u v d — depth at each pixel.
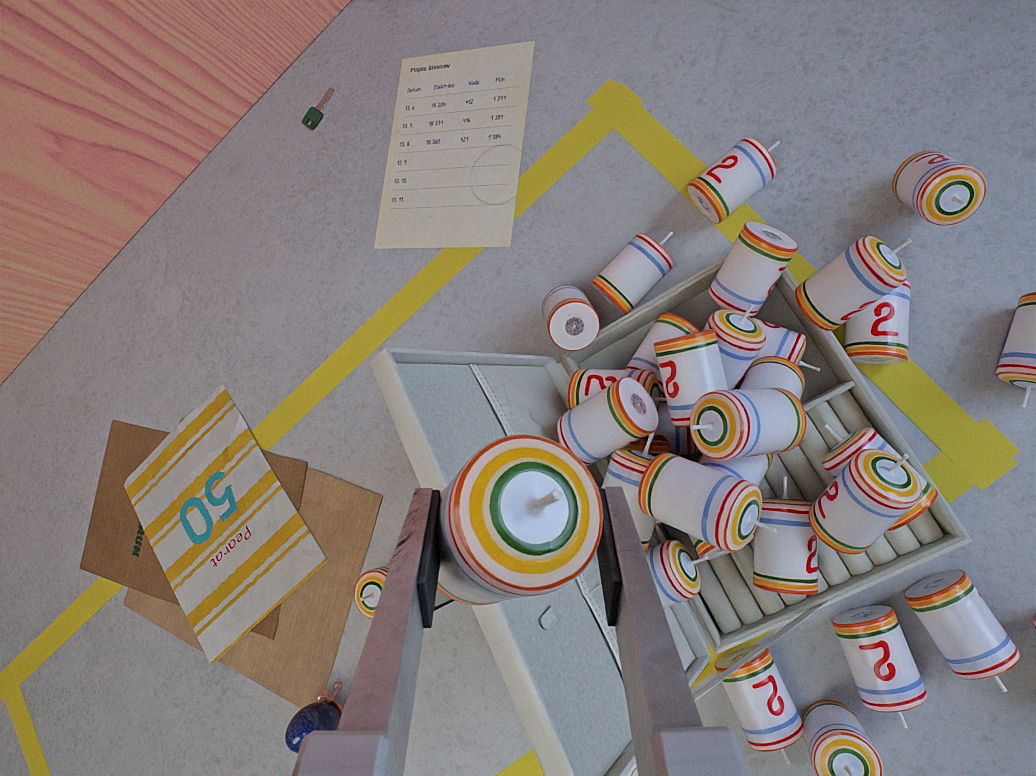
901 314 0.397
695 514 0.311
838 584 0.395
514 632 0.294
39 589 0.676
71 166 0.601
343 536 0.552
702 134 0.496
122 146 0.617
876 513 0.326
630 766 0.289
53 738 0.637
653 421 0.375
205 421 0.624
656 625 0.123
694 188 0.456
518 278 0.532
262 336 0.619
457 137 0.574
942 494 0.405
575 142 0.533
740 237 0.405
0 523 0.714
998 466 0.396
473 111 0.573
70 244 0.665
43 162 0.581
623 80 0.527
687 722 0.105
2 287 0.653
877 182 0.446
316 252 0.611
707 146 0.493
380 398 0.561
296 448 0.585
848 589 0.382
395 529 0.537
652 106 0.514
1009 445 0.396
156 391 0.658
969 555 0.395
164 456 0.635
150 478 0.638
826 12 0.477
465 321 0.544
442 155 0.577
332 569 0.551
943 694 0.388
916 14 0.454
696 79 0.505
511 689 0.278
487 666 0.492
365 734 0.100
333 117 0.630
